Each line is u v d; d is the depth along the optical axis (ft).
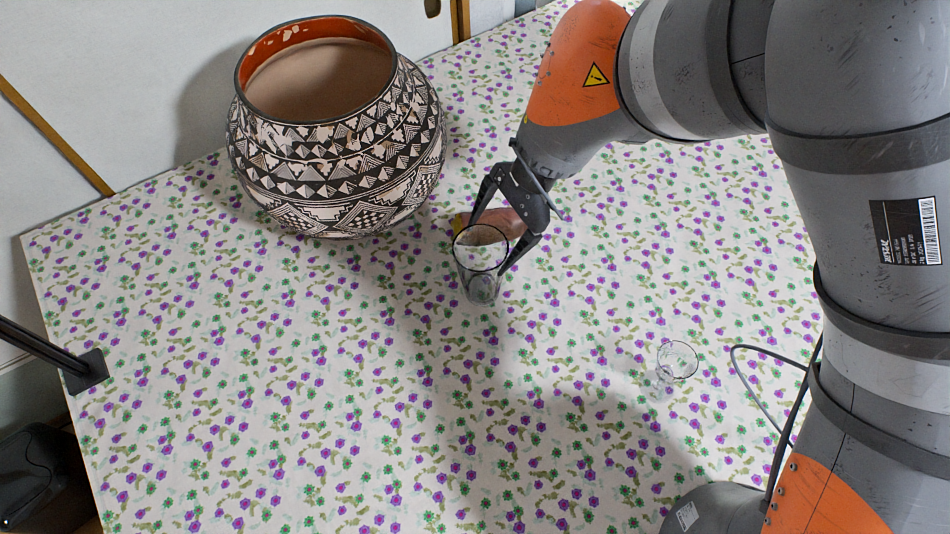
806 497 1.309
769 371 2.957
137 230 3.469
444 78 4.117
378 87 3.524
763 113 1.359
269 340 3.085
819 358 2.989
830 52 0.823
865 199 0.900
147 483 2.717
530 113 2.191
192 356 3.044
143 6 3.099
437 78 4.118
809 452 1.325
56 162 3.611
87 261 3.360
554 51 1.999
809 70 0.860
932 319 0.981
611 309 3.151
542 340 3.062
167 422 2.865
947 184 0.824
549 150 2.193
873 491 1.171
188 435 2.830
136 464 2.762
